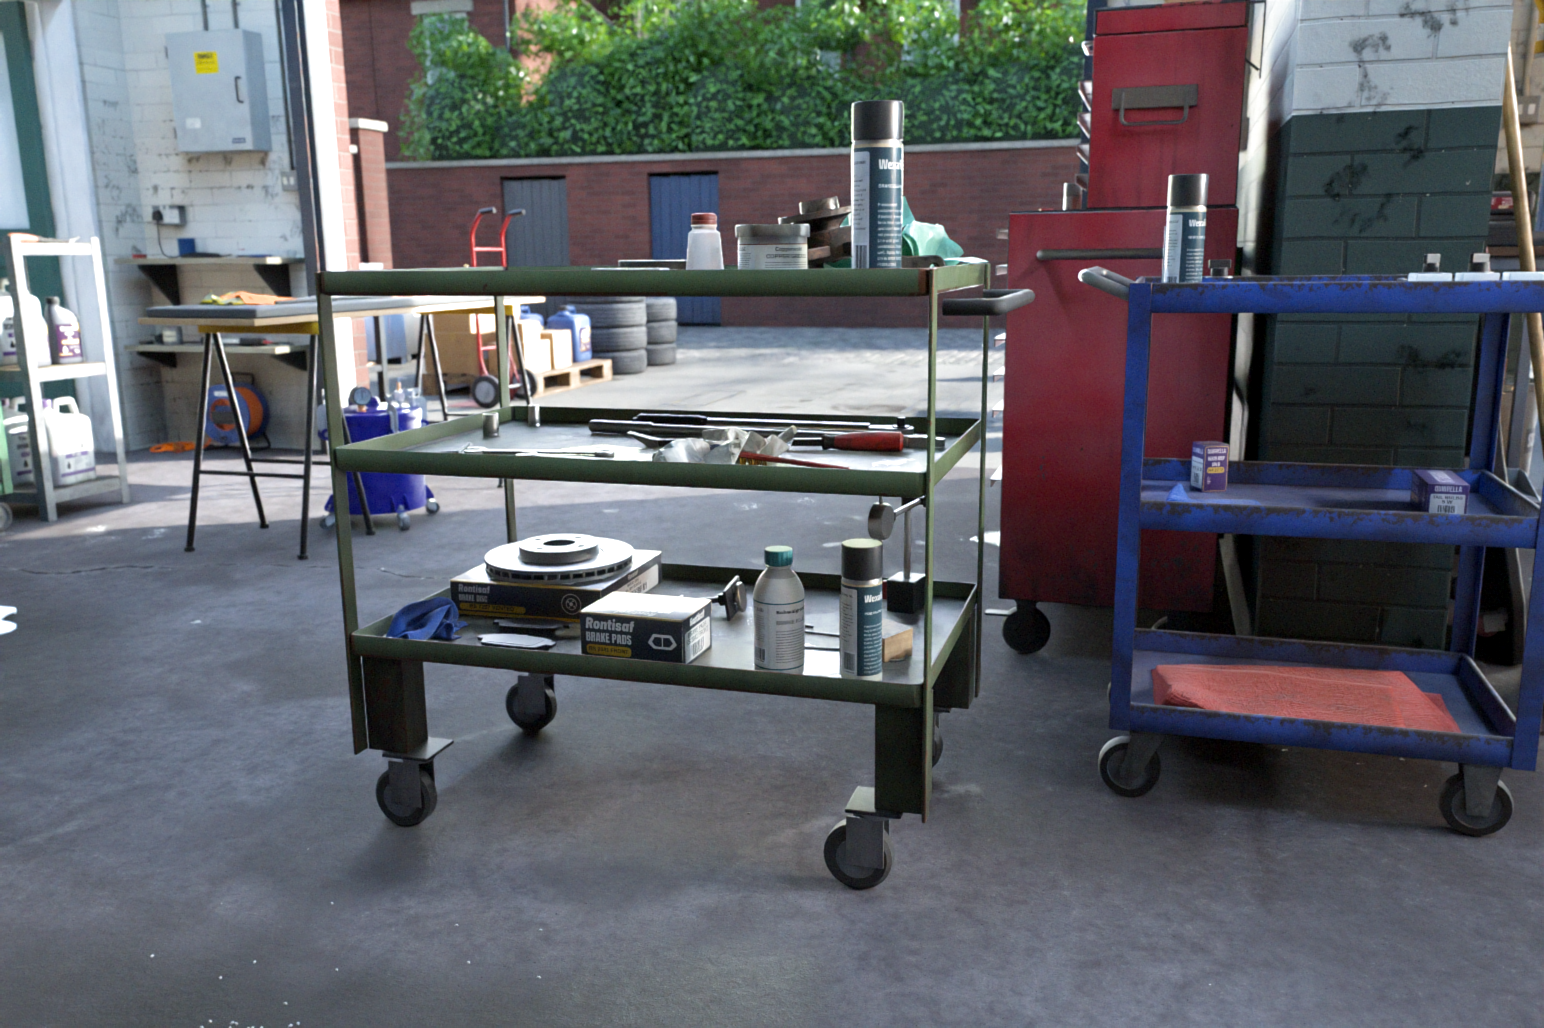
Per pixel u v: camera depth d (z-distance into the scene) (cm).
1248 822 199.4
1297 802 206.4
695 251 188.3
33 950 167.0
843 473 162.9
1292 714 207.1
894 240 160.3
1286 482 229.1
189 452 587.6
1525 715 185.5
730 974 158.8
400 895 179.4
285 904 177.5
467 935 168.7
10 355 444.4
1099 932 167.8
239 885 183.0
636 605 188.5
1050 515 269.1
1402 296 179.7
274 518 438.0
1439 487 199.7
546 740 235.6
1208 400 255.2
